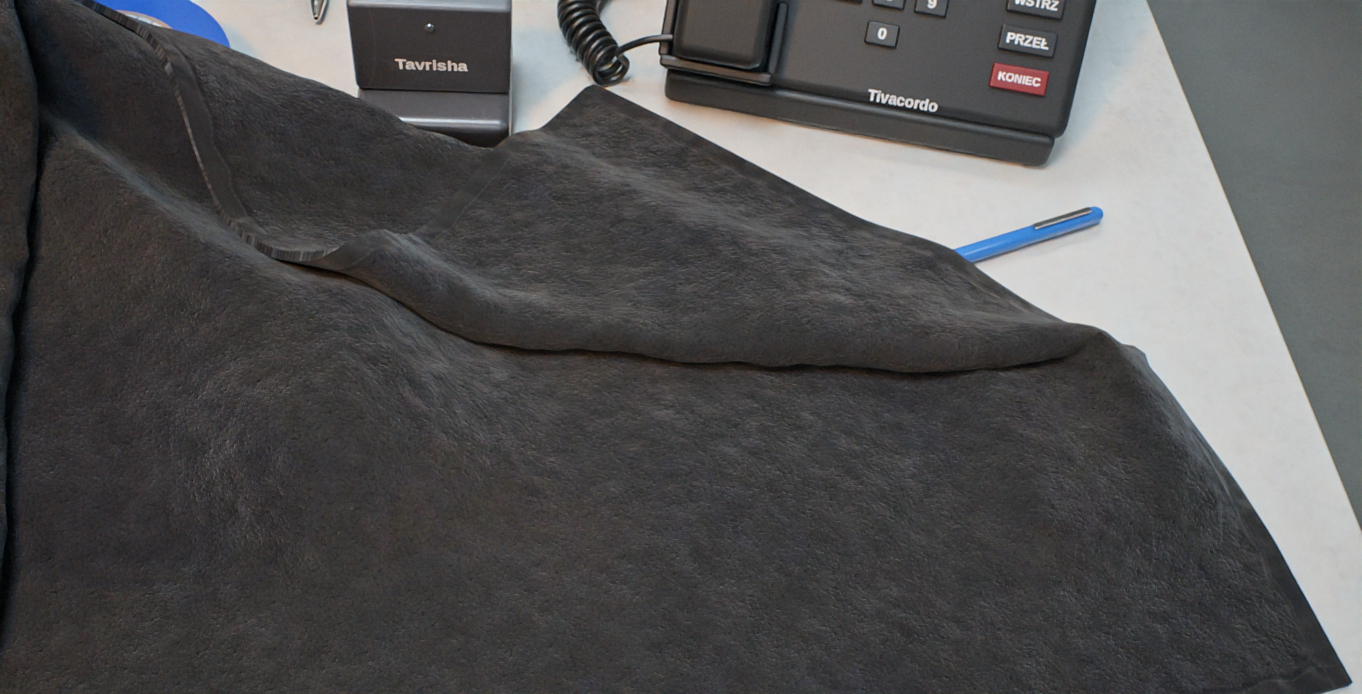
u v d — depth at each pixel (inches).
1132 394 22.46
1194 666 20.49
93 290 21.23
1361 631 21.30
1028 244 25.55
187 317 21.01
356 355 20.86
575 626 19.99
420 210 24.31
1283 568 21.68
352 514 20.00
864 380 23.22
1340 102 74.12
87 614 19.38
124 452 20.40
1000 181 26.70
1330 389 61.75
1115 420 22.47
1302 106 73.63
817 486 21.81
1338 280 65.96
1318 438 23.54
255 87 23.65
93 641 19.18
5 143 20.65
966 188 26.50
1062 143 27.53
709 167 25.99
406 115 25.13
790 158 26.57
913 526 21.54
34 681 18.76
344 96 24.32
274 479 19.92
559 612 20.10
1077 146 27.51
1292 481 22.94
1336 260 66.77
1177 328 24.79
